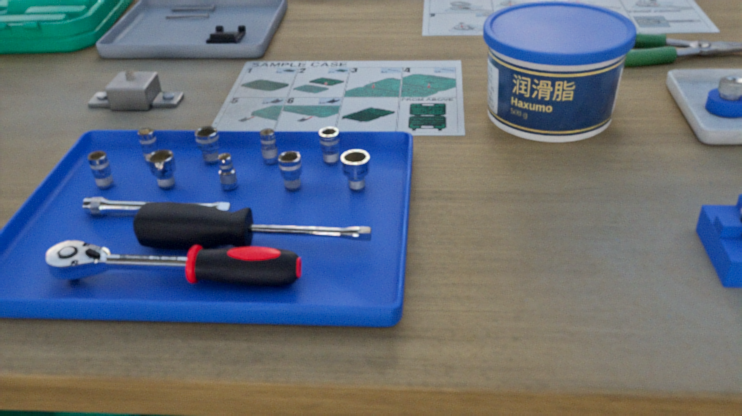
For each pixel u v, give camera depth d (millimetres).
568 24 562
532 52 517
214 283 431
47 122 621
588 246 451
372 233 466
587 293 416
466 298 416
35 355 392
